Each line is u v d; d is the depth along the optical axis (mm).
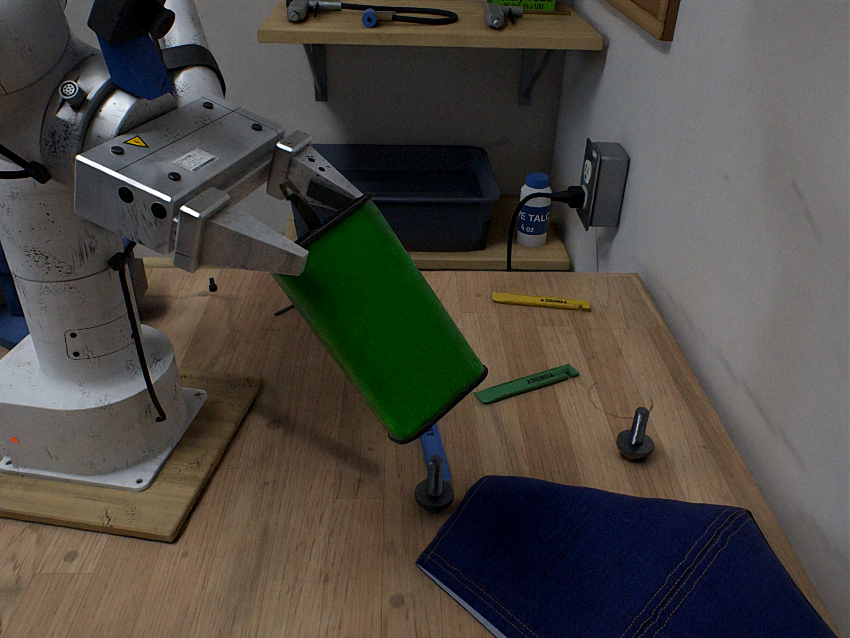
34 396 569
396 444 660
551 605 518
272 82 1420
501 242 1367
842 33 533
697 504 560
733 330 701
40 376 584
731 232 707
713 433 685
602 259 1146
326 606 517
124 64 373
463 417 694
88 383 572
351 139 1486
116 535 565
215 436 647
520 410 705
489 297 883
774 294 626
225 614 510
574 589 526
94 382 573
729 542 519
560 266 1317
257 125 430
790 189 602
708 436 681
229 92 1428
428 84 1432
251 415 688
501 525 571
